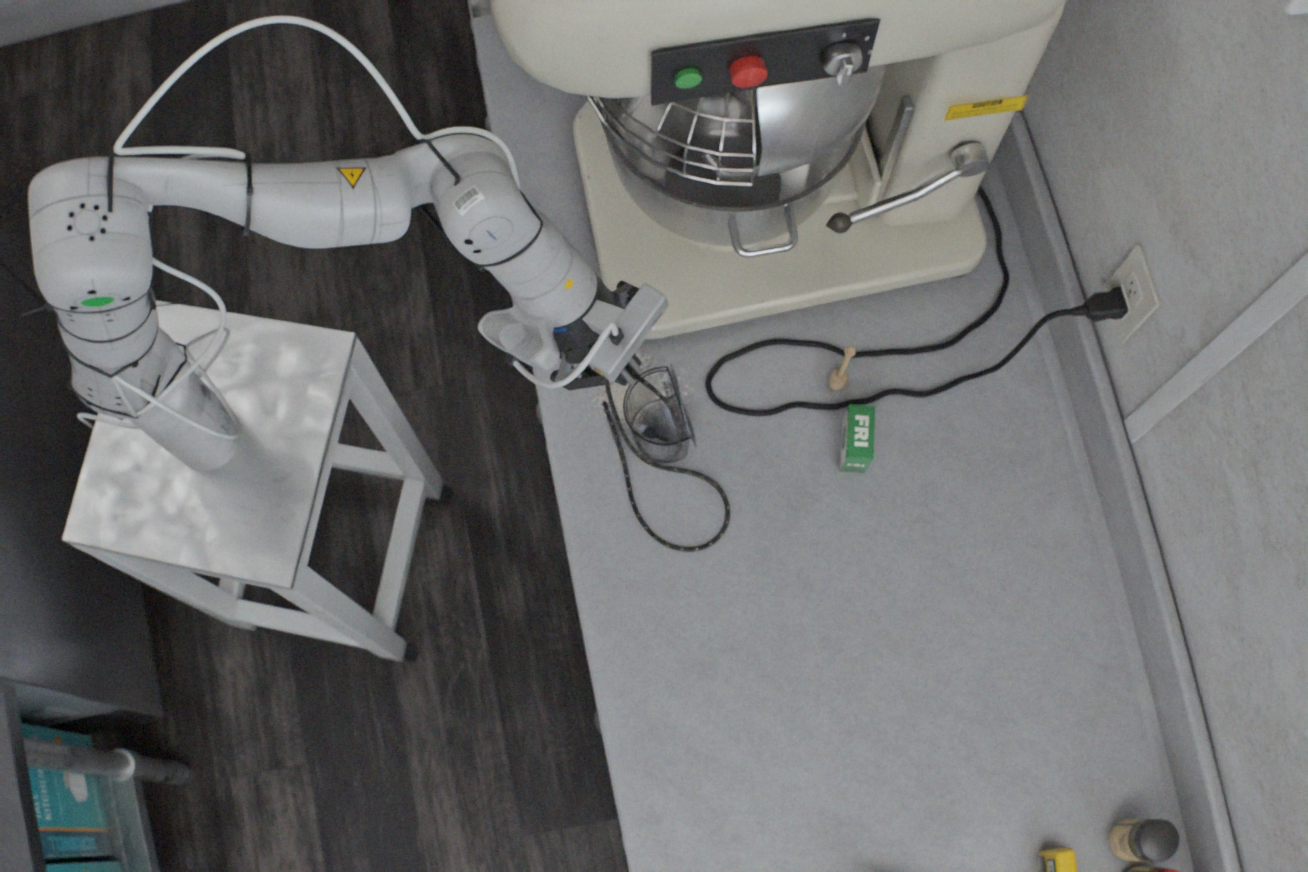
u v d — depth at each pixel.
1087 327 1.449
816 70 1.091
